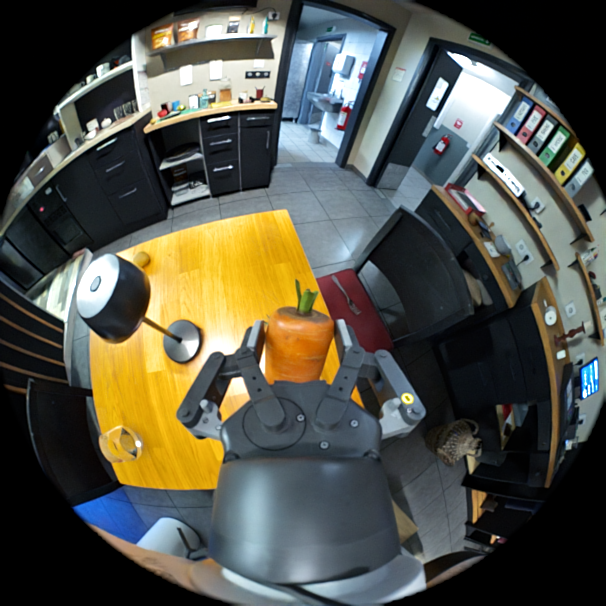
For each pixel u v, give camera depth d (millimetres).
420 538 498
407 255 673
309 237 1537
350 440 73
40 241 469
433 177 2623
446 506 668
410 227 608
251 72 782
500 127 381
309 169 2033
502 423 623
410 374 1197
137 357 329
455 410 1083
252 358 121
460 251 925
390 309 1388
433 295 607
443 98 860
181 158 1069
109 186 766
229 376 124
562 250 395
